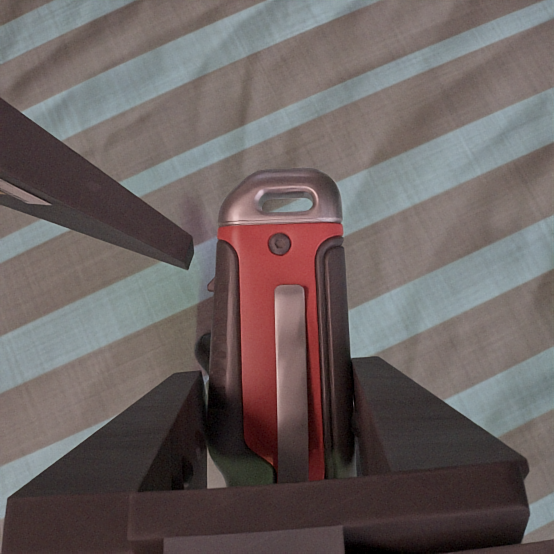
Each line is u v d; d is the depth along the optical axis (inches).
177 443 6.75
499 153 22.32
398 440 5.62
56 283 22.52
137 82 23.59
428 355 21.35
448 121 22.62
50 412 21.80
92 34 24.05
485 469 4.73
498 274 21.64
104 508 4.96
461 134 22.52
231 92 23.29
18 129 7.53
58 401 21.84
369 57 23.20
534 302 21.41
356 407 8.32
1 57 24.16
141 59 23.74
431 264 21.84
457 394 21.09
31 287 22.56
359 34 23.37
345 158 22.62
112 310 22.24
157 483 5.72
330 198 8.47
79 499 5.01
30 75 23.93
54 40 24.12
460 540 4.80
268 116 23.05
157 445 6.01
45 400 21.87
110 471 5.47
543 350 21.14
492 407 20.94
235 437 8.29
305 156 22.72
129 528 4.67
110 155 23.18
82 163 7.93
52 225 22.88
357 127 22.78
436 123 22.64
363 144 22.67
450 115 22.66
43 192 7.72
